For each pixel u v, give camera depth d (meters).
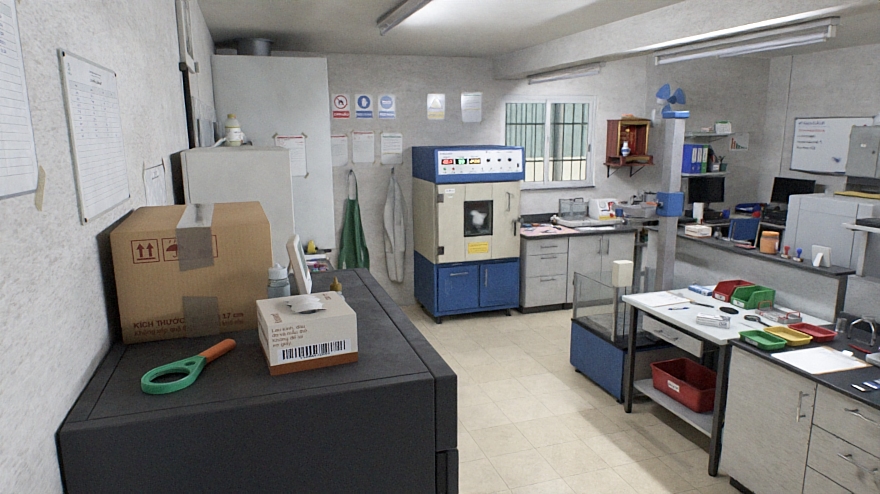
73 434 0.605
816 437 2.384
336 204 5.541
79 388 0.694
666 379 3.467
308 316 0.756
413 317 5.591
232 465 0.665
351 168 5.451
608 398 3.891
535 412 3.707
